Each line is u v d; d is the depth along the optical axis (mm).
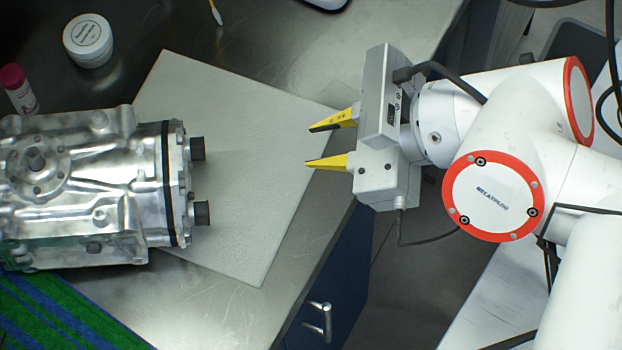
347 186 1213
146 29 1300
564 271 684
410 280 2066
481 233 769
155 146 1076
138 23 1304
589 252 681
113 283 1158
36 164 1024
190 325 1139
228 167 1217
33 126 1088
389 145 848
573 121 810
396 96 856
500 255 1177
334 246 1345
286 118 1246
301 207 1201
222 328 1139
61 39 1293
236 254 1172
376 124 836
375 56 867
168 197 1066
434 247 2096
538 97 801
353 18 1310
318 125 967
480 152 731
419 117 870
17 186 1032
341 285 1550
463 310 1149
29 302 1142
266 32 1300
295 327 1338
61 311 1138
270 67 1278
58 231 1045
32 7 1314
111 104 1254
